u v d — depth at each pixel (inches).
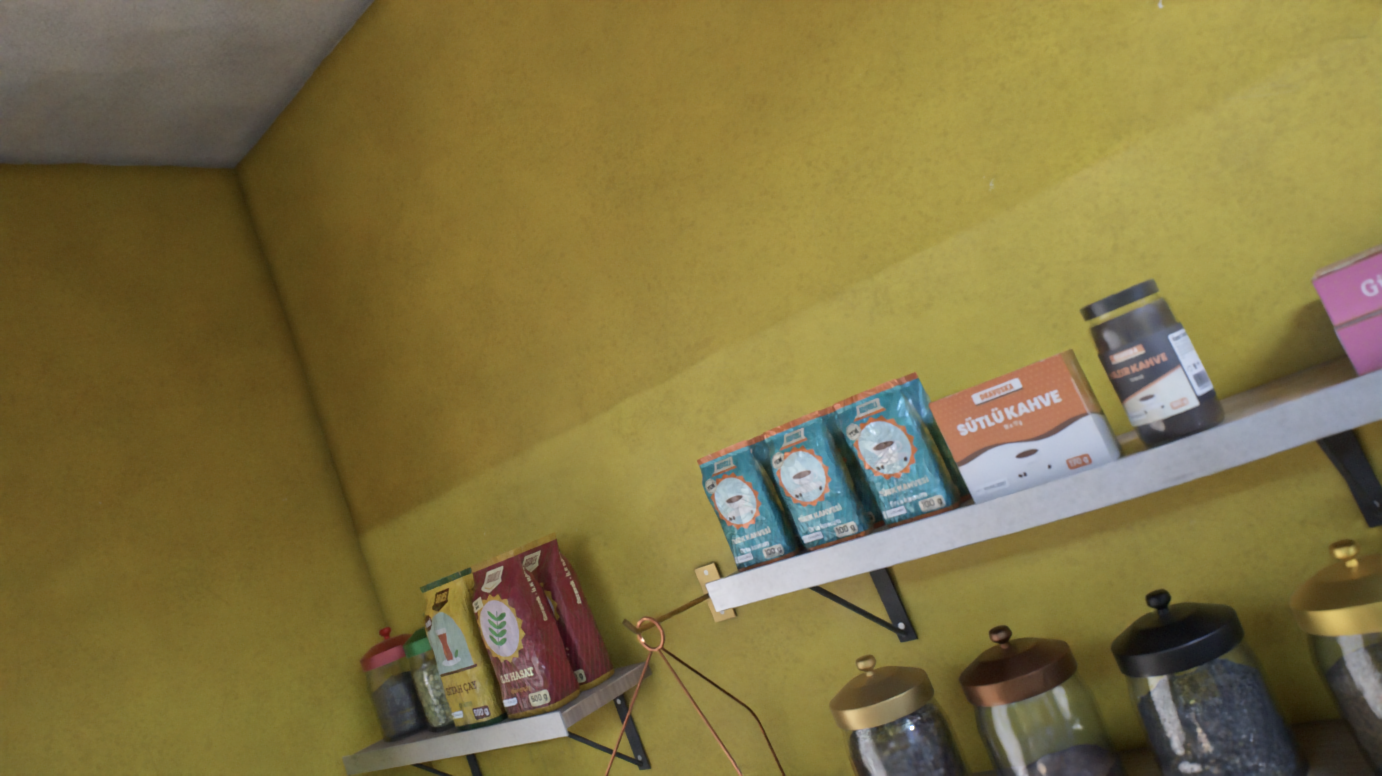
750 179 48.49
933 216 42.47
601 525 58.10
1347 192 32.24
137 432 67.66
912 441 35.99
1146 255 37.01
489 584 55.55
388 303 70.30
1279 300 34.07
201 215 78.72
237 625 66.87
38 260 67.74
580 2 54.84
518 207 60.04
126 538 64.15
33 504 60.92
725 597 41.53
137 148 74.44
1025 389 33.01
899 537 35.83
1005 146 40.14
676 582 54.59
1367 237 31.98
